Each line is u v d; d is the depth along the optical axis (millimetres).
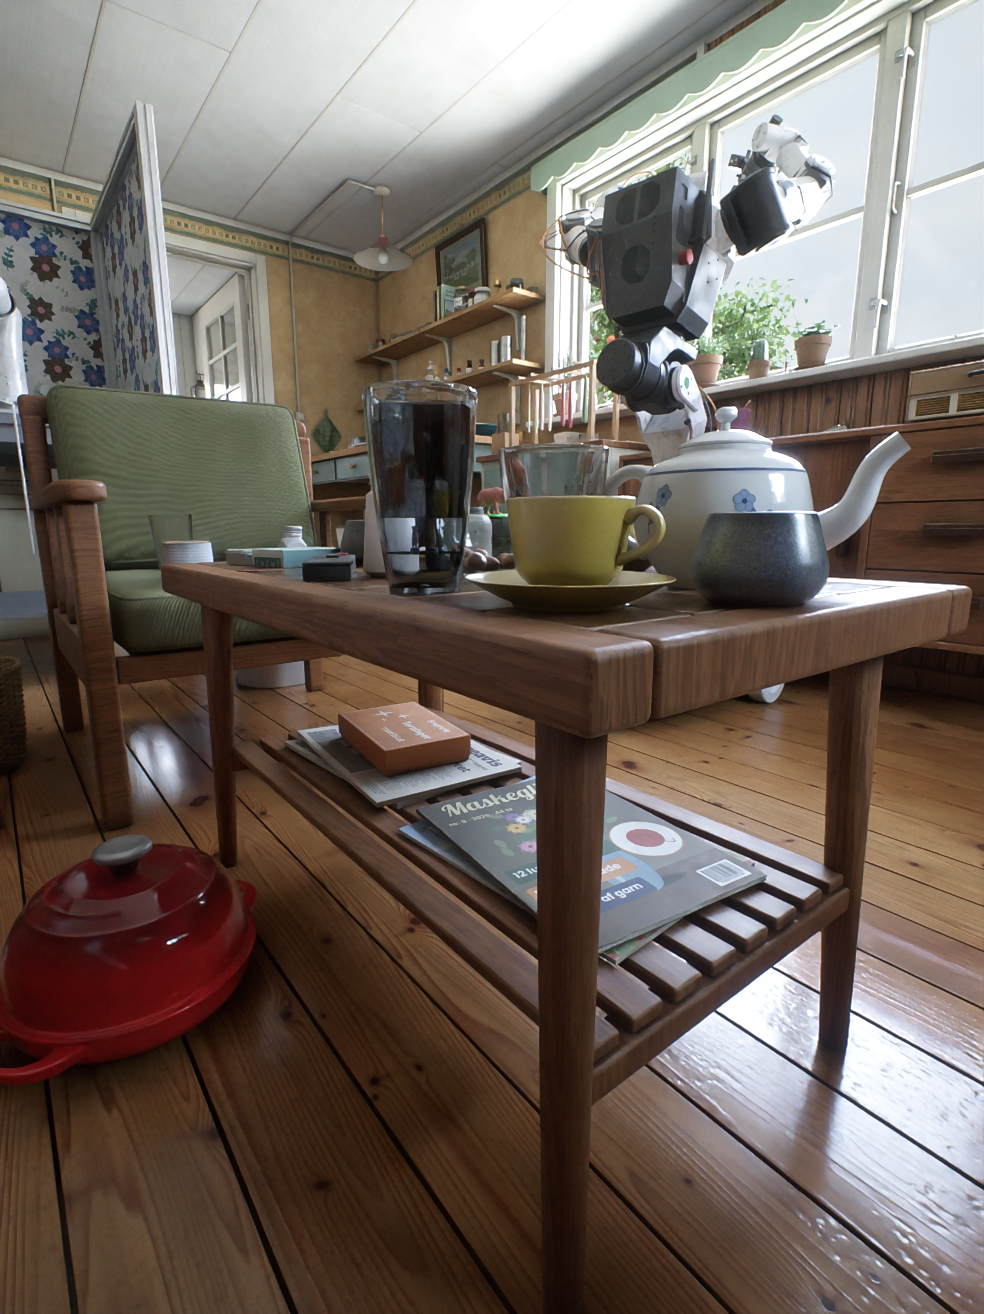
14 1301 429
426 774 801
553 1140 388
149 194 1977
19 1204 491
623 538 393
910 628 470
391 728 860
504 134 2839
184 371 5142
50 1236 468
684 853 611
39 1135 546
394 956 771
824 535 491
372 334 4225
